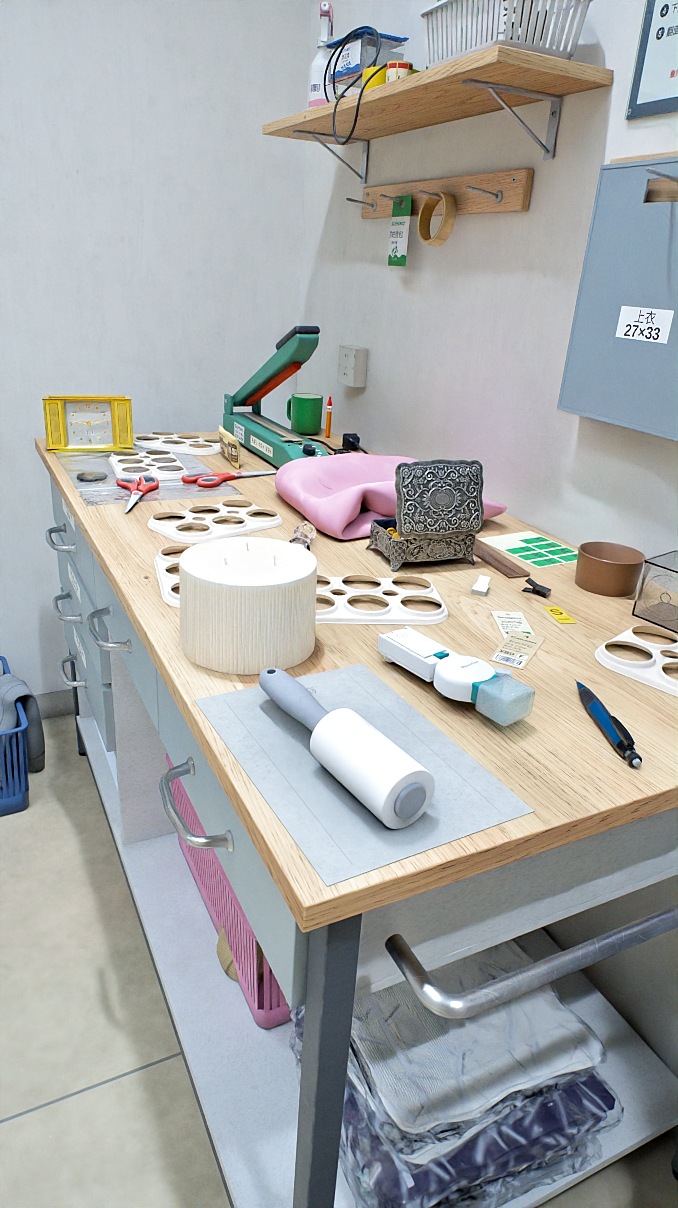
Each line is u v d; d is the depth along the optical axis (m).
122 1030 1.331
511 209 1.250
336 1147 0.683
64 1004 1.371
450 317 1.467
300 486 1.301
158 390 1.986
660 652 0.881
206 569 0.789
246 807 0.603
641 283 1.018
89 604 1.412
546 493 1.292
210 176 1.844
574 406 1.152
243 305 1.996
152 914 1.404
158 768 1.525
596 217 1.072
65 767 1.999
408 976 0.570
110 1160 1.140
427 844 0.573
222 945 1.290
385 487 1.197
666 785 0.659
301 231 1.988
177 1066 1.278
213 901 1.347
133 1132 1.178
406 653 0.793
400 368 1.650
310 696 0.691
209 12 1.714
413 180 1.518
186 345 1.973
